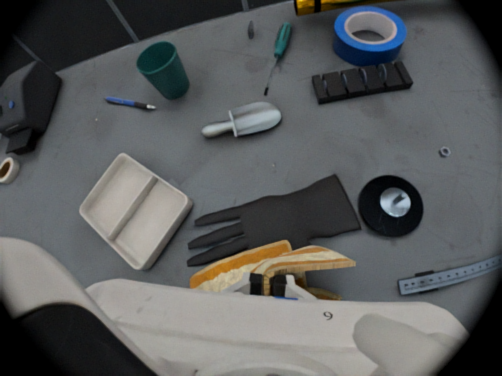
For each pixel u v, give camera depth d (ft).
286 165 1.146
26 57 5.893
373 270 0.908
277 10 1.585
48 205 1.358
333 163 1.103
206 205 1.152
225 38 1.572
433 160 1.012
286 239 0.988
